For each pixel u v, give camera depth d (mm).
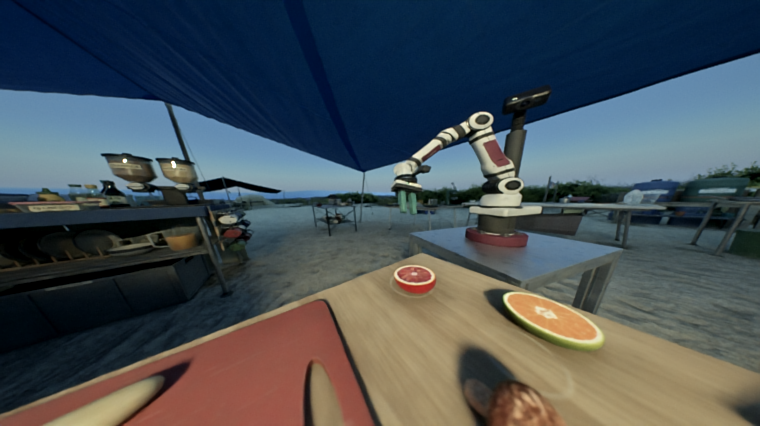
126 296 763
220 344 156
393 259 1433
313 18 604
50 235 699
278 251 1727
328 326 175
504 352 148
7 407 445
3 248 624
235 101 1305
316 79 891
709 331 632
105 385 123
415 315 197
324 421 105
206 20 672
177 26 735
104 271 920
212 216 843
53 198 676
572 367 134
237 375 128
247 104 1317
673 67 641
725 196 2161
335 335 163
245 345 154
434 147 427
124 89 1515
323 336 162
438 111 1020
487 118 392
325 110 1175
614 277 1047
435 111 1024
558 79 729
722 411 106
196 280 1020
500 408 88
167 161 857
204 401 112
